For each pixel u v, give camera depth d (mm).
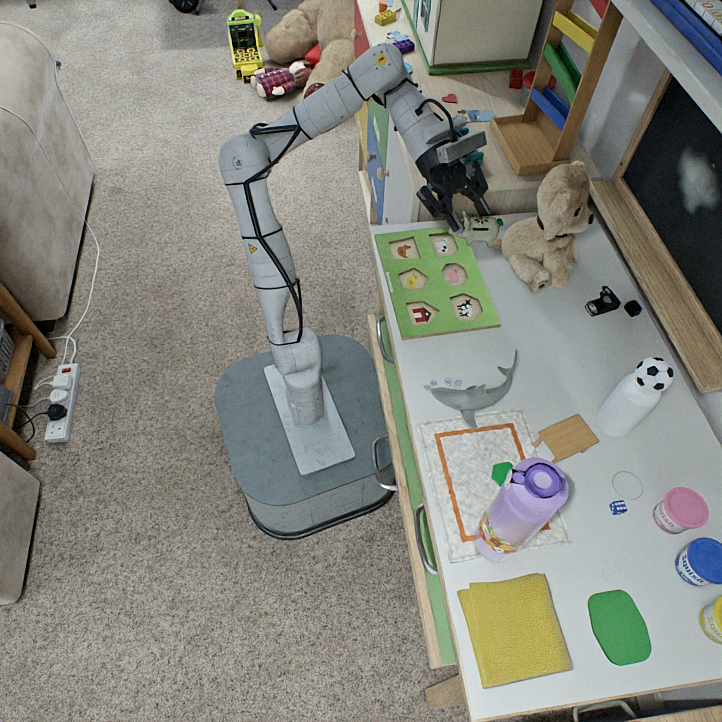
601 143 1306
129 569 1545
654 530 904
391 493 1653
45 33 3181
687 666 795
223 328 2018
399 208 1454
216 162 2550
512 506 692
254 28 2939
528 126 1374
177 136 2656
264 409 1496
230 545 1586
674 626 824
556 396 1043
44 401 1839
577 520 912
